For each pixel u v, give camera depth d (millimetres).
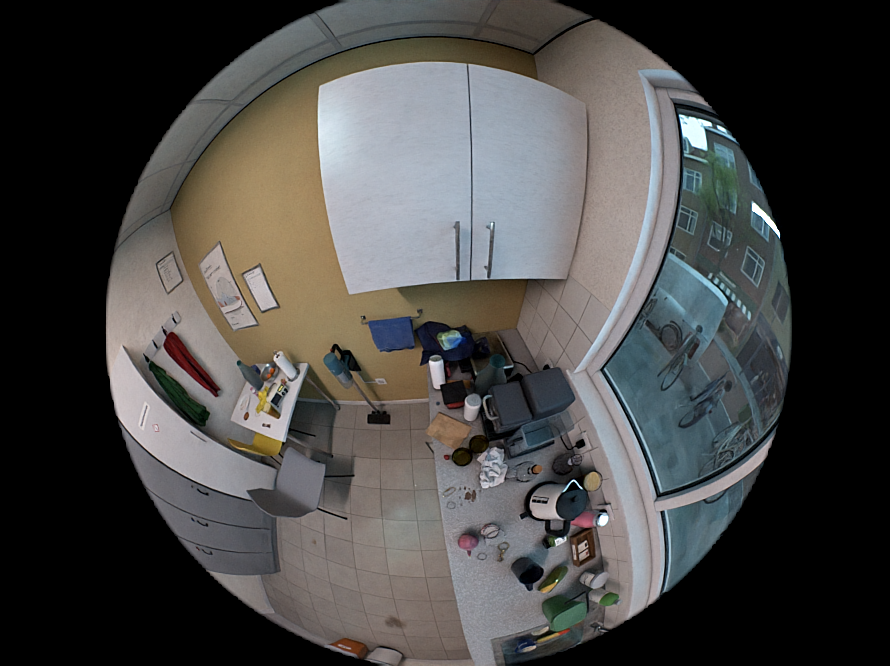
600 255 413
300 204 498
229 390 793
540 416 481
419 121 225
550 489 366
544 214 421
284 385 978
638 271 315
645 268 291
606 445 368
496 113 212
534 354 970
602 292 439
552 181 346
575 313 598
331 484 964
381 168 302
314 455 1148
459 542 292
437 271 523
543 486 424
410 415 1616
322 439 1304
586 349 545
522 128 239
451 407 755
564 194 371
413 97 168
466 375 922
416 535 718
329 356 919
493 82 133
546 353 841
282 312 845
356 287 515
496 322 1140
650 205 174
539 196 383
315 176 437
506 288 979
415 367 1340
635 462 257
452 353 887
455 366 969
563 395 483
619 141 135
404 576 367
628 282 340
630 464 273
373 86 117
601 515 184
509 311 1093
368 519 778
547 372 560
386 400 1658
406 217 404
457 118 226
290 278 724
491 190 374
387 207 377
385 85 124
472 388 861
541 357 893
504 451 607
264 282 674
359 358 1208
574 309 602
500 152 297
